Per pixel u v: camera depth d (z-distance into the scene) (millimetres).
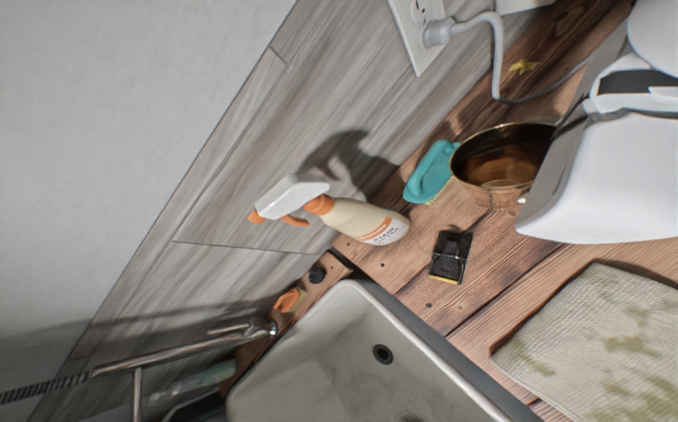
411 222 366
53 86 145
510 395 296
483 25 304
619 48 121
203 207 254
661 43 65
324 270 474
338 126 283
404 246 359
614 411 185
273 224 338
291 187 175
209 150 216
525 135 203
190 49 169
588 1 311
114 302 273
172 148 206
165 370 451
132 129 181
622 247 217
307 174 190
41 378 301
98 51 146
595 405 191
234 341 423
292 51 199
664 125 85
